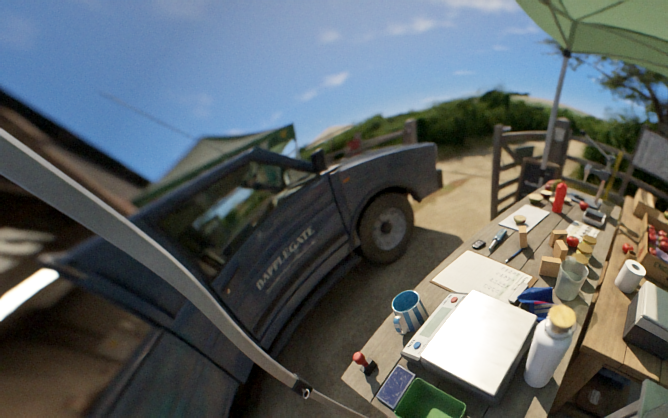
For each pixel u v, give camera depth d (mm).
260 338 763
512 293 706
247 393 963
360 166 933
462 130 3992
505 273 749
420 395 510
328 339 1442
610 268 864
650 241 993
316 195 747
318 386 1247
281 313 921
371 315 1607
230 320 132
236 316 474
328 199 871
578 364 791
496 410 528
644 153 1857
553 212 1054
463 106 3463
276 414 1030
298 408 1124
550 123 930
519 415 529
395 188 1874
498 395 471
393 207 1539
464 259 764
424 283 692
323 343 1417
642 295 631
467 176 3323
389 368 536
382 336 578
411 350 513
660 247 996
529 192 2106
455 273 723
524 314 553
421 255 2020
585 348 664
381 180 1216
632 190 2952
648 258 814
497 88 3948
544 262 719
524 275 756
